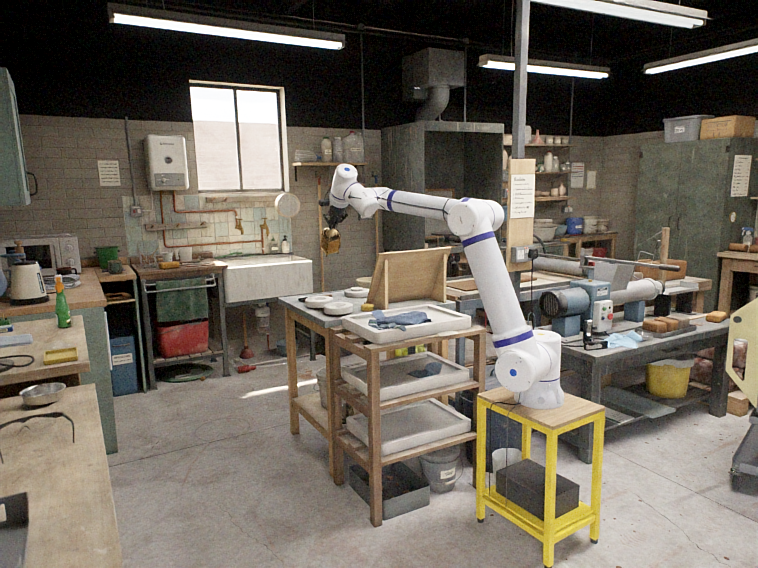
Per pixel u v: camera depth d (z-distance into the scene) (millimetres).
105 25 4170
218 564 2255
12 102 2969
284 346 4876
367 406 2403
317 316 2789
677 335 3170
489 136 5359
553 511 2141
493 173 5362
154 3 4239
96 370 3101
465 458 3064
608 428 3133
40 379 1882
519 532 2419
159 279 4109
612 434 3330
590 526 2340
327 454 3136
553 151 6534
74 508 1161
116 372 4044
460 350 3152
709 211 5350
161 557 2308
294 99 4941
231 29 3664
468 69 5796
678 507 2595
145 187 4455
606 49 6375
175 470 3002
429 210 2412
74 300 3055
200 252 4725
